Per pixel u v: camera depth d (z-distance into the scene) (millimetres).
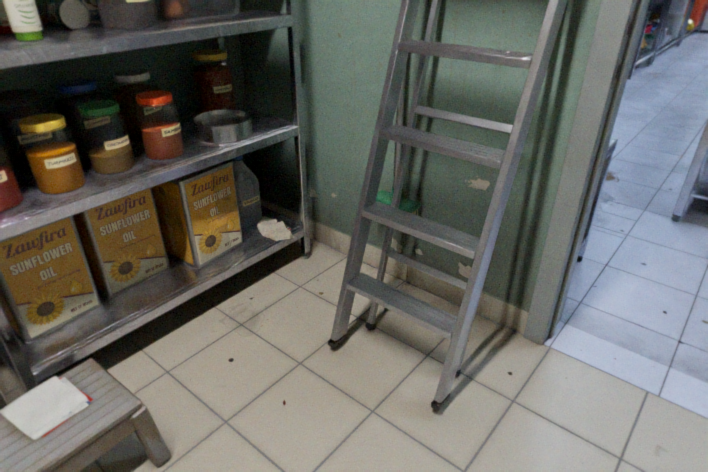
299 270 2063
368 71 1704
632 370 1569
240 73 2130
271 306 1855
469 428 1381
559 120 1351
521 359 1612
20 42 1160
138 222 1624
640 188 2759
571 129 1340
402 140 1376
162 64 1846
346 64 1754
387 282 1987
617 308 1840
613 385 1516
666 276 2018
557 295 1588
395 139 1391
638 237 2291
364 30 1648
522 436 1358
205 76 1792
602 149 1348
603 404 1453
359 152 1880
